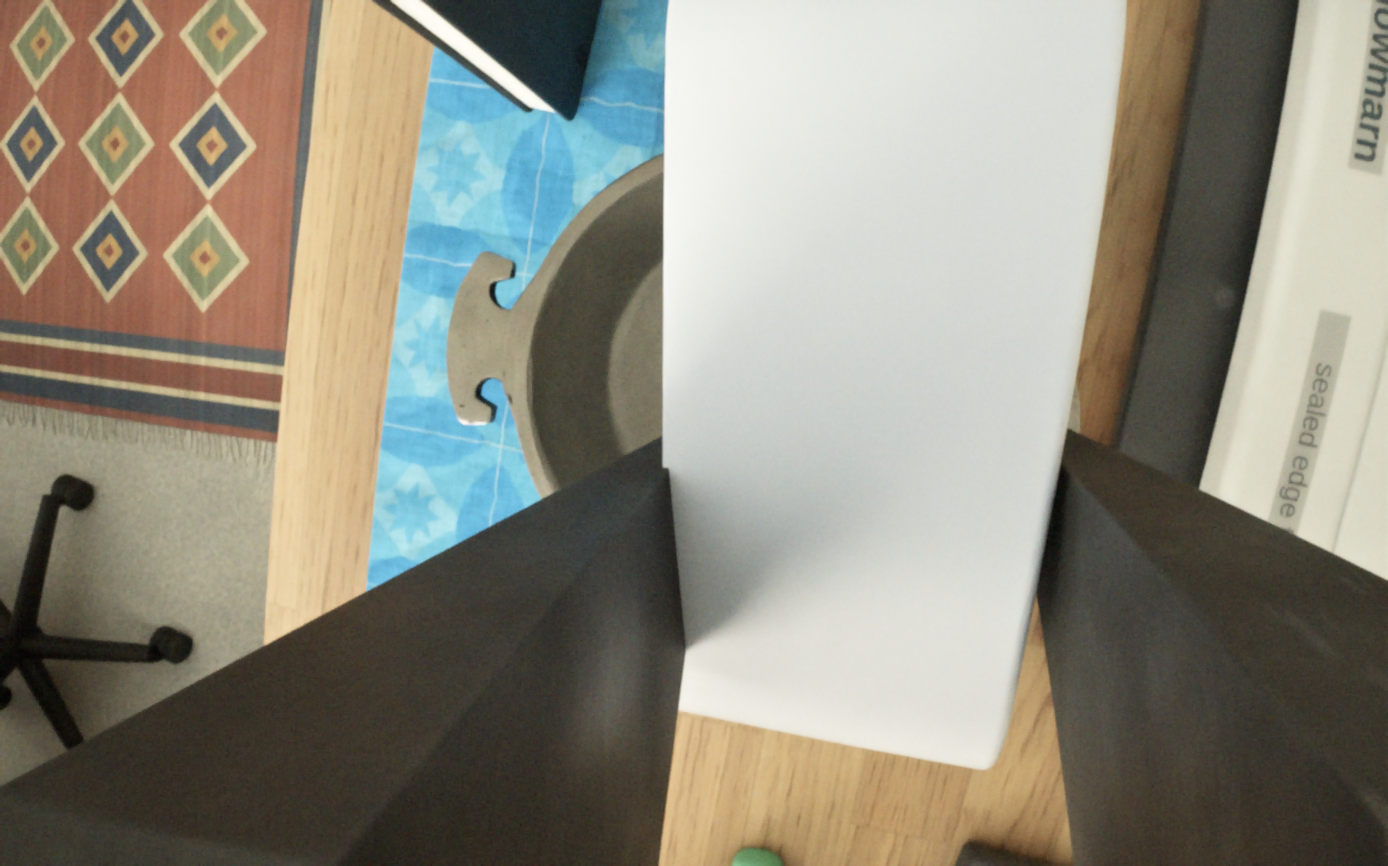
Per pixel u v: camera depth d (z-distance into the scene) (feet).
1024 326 0.279
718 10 0.275
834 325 0.297
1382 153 0.738
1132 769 0.221
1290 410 0.782
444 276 1.090
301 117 3.664
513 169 1.060
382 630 0.196
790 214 0.289
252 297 3.807
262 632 4.044
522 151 1.056
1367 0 0.720
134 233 3.854
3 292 4.012
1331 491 0.785
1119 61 0.247
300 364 1.139
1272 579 0.192
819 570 0.330
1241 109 0.843
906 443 0.304
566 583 0.220
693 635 0.357
